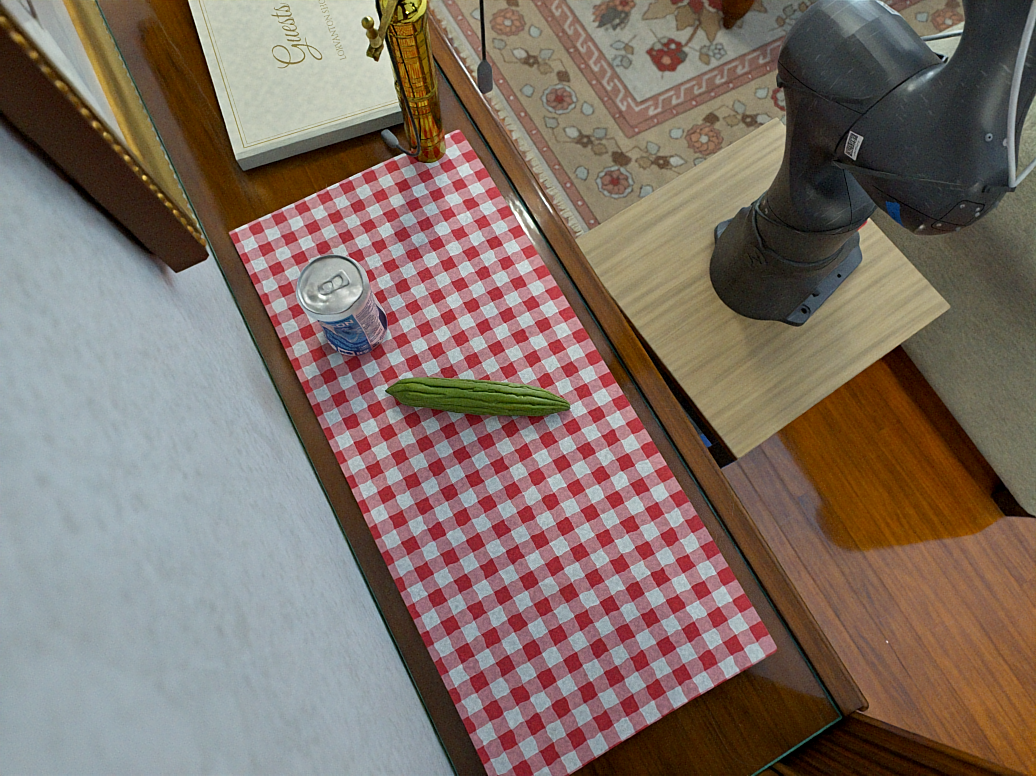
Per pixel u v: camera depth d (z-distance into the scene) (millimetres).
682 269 936
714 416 876
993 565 1417
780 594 663
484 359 723
